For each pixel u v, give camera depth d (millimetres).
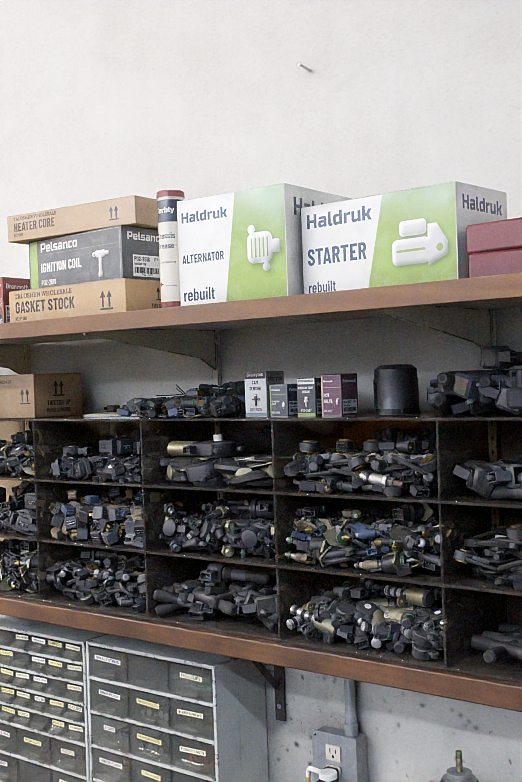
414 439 1710
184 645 1946
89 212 2025
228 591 1977
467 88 1814
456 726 1870
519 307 1766
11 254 2623
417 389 1758
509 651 1597
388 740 1962
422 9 1865
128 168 2349
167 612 2016
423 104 1869
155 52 2283
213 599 1924
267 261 1730
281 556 1864
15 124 2594
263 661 1826
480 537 1669
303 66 2001
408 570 1669
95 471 2155
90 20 2410
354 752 1959
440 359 1864
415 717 1923
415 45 1876
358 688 2001
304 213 1722
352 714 1982
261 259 1738
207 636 1908
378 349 1946
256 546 1873
